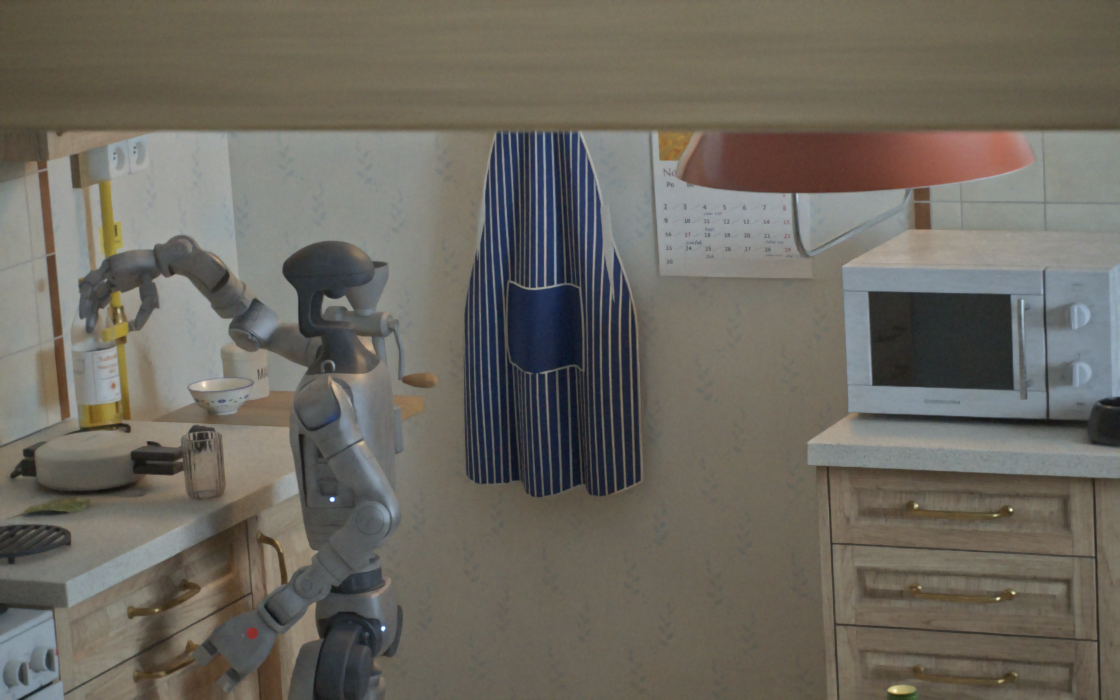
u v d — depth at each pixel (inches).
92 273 206.01
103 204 235.37
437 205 248.63
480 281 245.57
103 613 197.28
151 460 211.34
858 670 217.92
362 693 201.63
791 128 32.46
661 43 32.79
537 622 252.65
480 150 246.22
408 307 251.46
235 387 235.49
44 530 200.60
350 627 202.85
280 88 34.63
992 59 31.45
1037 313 212.88
